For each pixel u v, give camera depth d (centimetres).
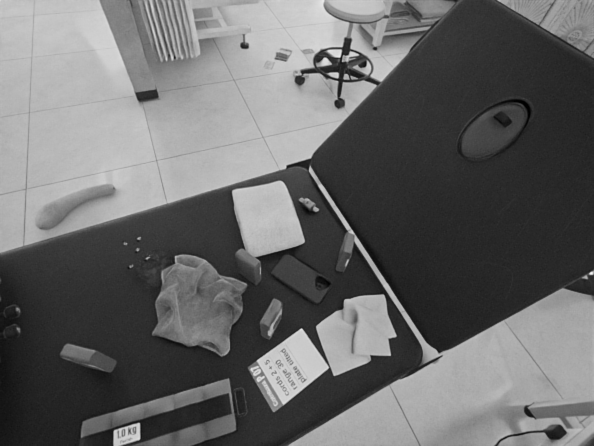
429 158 82.5
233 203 95.0
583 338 135.1
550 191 66.2
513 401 119.0
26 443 60.0
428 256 79.0
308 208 93.9
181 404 62.4
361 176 93.7
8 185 153.3
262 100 206.9
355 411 112.7
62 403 63.9
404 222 84.0
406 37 272.2
